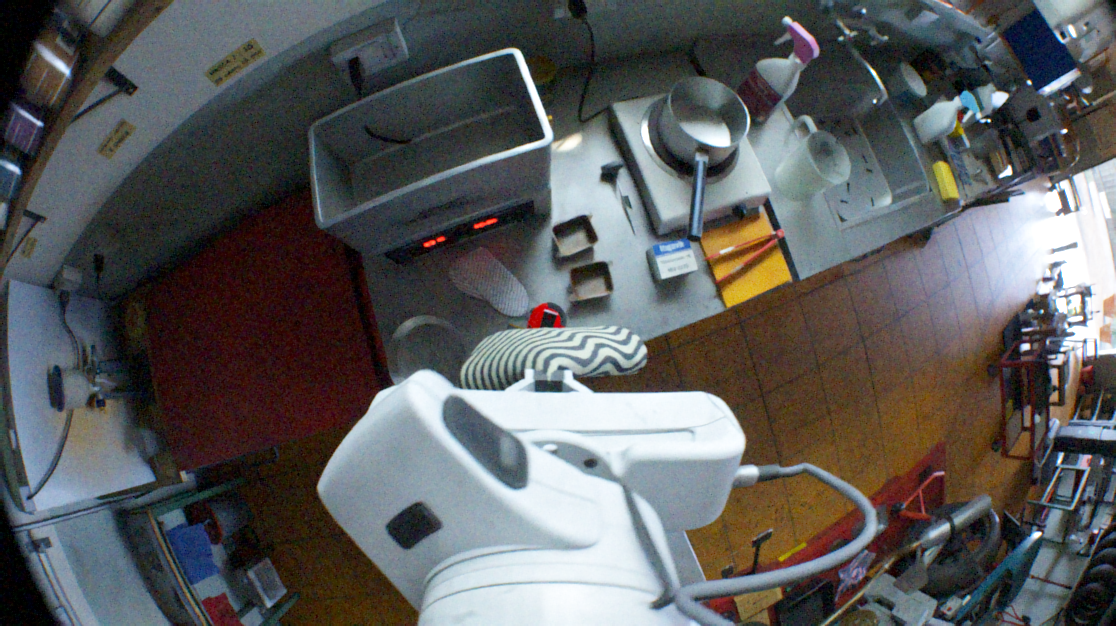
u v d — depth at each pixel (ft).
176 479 2.029
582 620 0.254
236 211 2.388
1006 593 1.991
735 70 2.725
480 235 2.358
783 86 2.203
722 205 2.353
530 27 2.065
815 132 3.373
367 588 4.594
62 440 0.837
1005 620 3.504
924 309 5.922
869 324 5.737
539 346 1.050
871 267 5.855
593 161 2.522
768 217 2.731
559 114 2.540
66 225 0.880
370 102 1.538
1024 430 5.324
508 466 0.354
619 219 2.496
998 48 2.569
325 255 2.303
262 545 4.439
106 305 1.813
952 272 6.126
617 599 0.278
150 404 2.055
